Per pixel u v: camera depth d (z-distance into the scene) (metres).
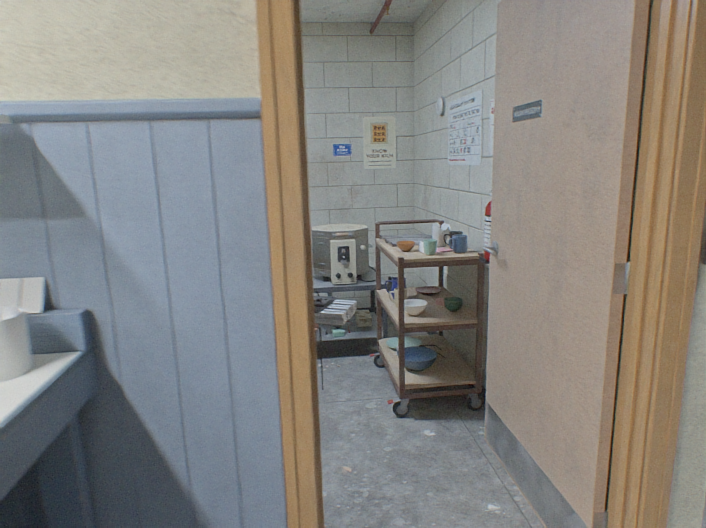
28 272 1.083
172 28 1.025
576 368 1.593
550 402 1.775
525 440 1.997
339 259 3.403
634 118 1.300
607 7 1.347
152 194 1.080
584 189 1.498
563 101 1.589
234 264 1.131
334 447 2.455
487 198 2.646
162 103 1.028
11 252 1.070
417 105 4.030
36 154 1.040
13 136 1.025
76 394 1.033
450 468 2.262
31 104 1.000
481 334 2.648
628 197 1.343
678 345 1.287
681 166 1.191
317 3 3.473
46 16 0.995
